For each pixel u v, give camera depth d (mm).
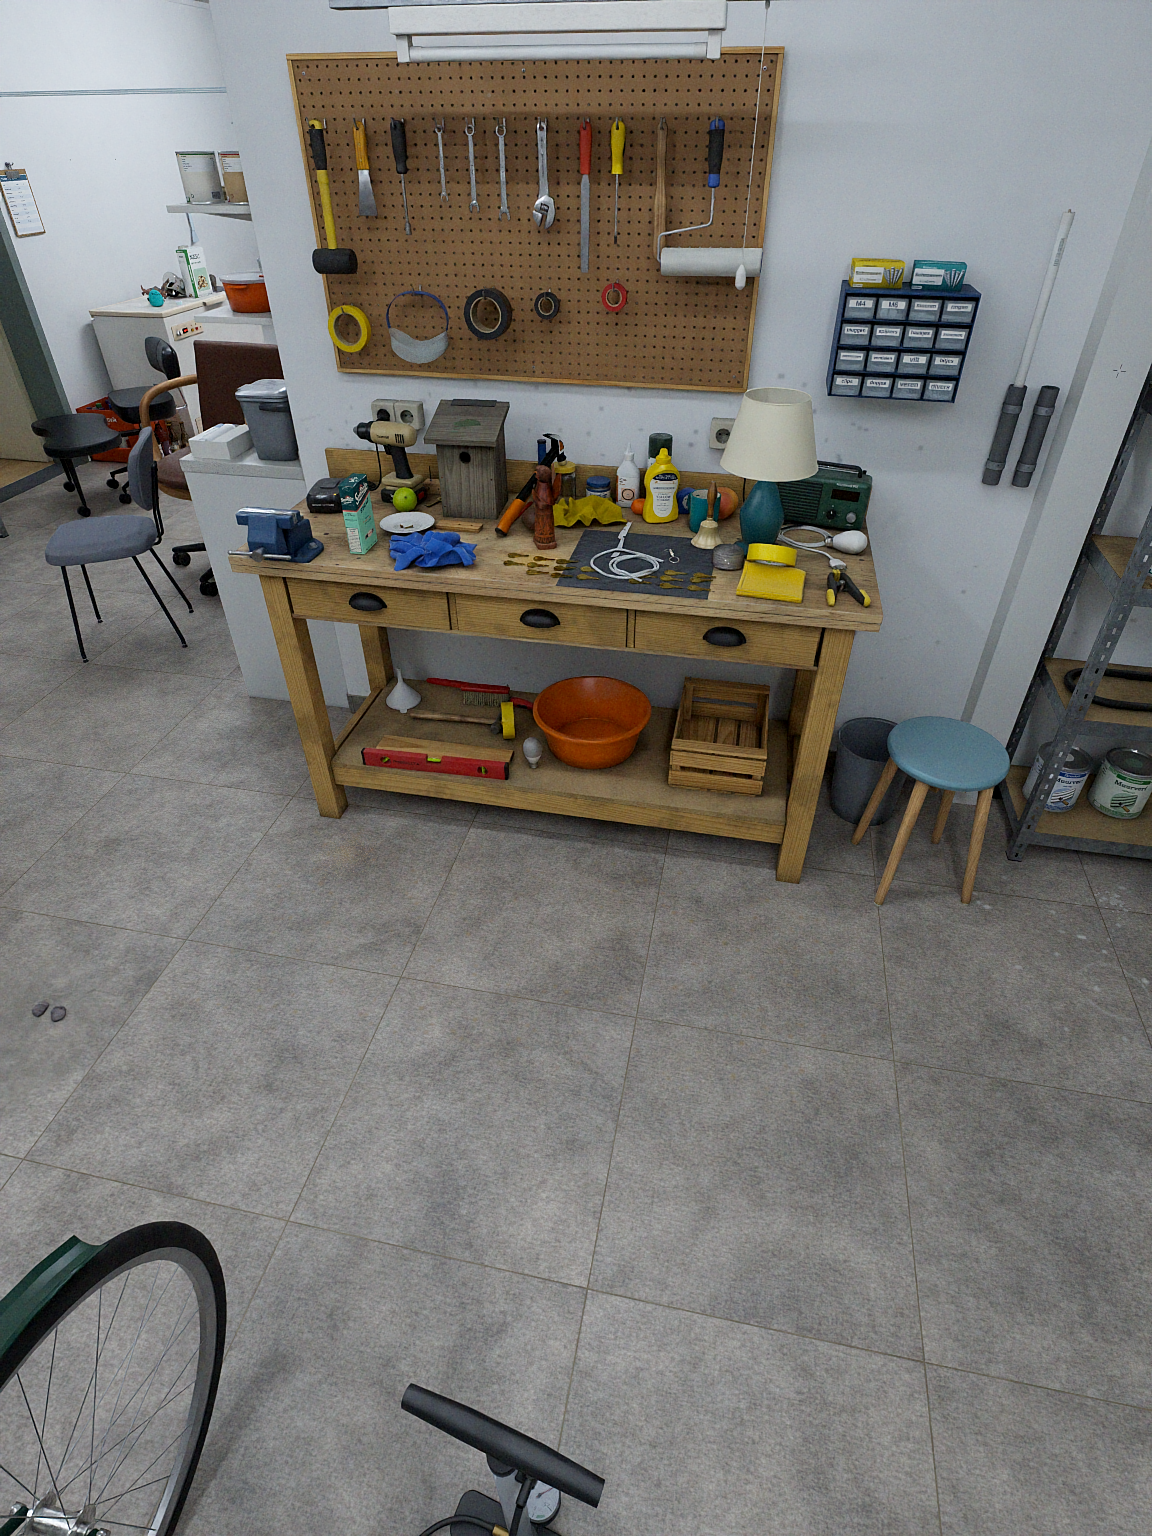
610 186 1949
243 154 2078
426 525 2195
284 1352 1483
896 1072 1931
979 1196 1705
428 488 2419
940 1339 1501
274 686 3148
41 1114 1842
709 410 2228
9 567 4146
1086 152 1760
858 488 2125
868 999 2094
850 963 2185
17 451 5446
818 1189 1717
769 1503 1319
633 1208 1687
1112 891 2391
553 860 2490
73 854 2505
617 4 1513
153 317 5160
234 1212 1677
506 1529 1268
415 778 2490
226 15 1912
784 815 2326
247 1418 1405
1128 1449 1371
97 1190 1710
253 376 3849
